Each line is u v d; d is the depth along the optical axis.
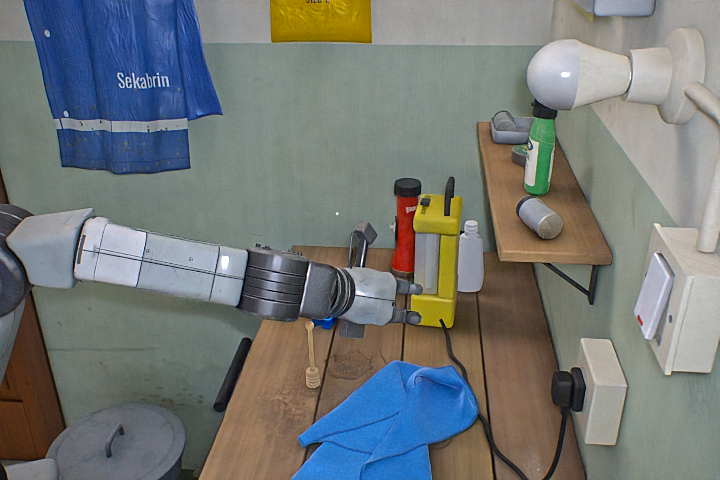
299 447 0.929
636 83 0.577
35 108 1.456
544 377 1.055
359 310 0.827
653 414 0.647
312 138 1.423
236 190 1.493
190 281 0.733
